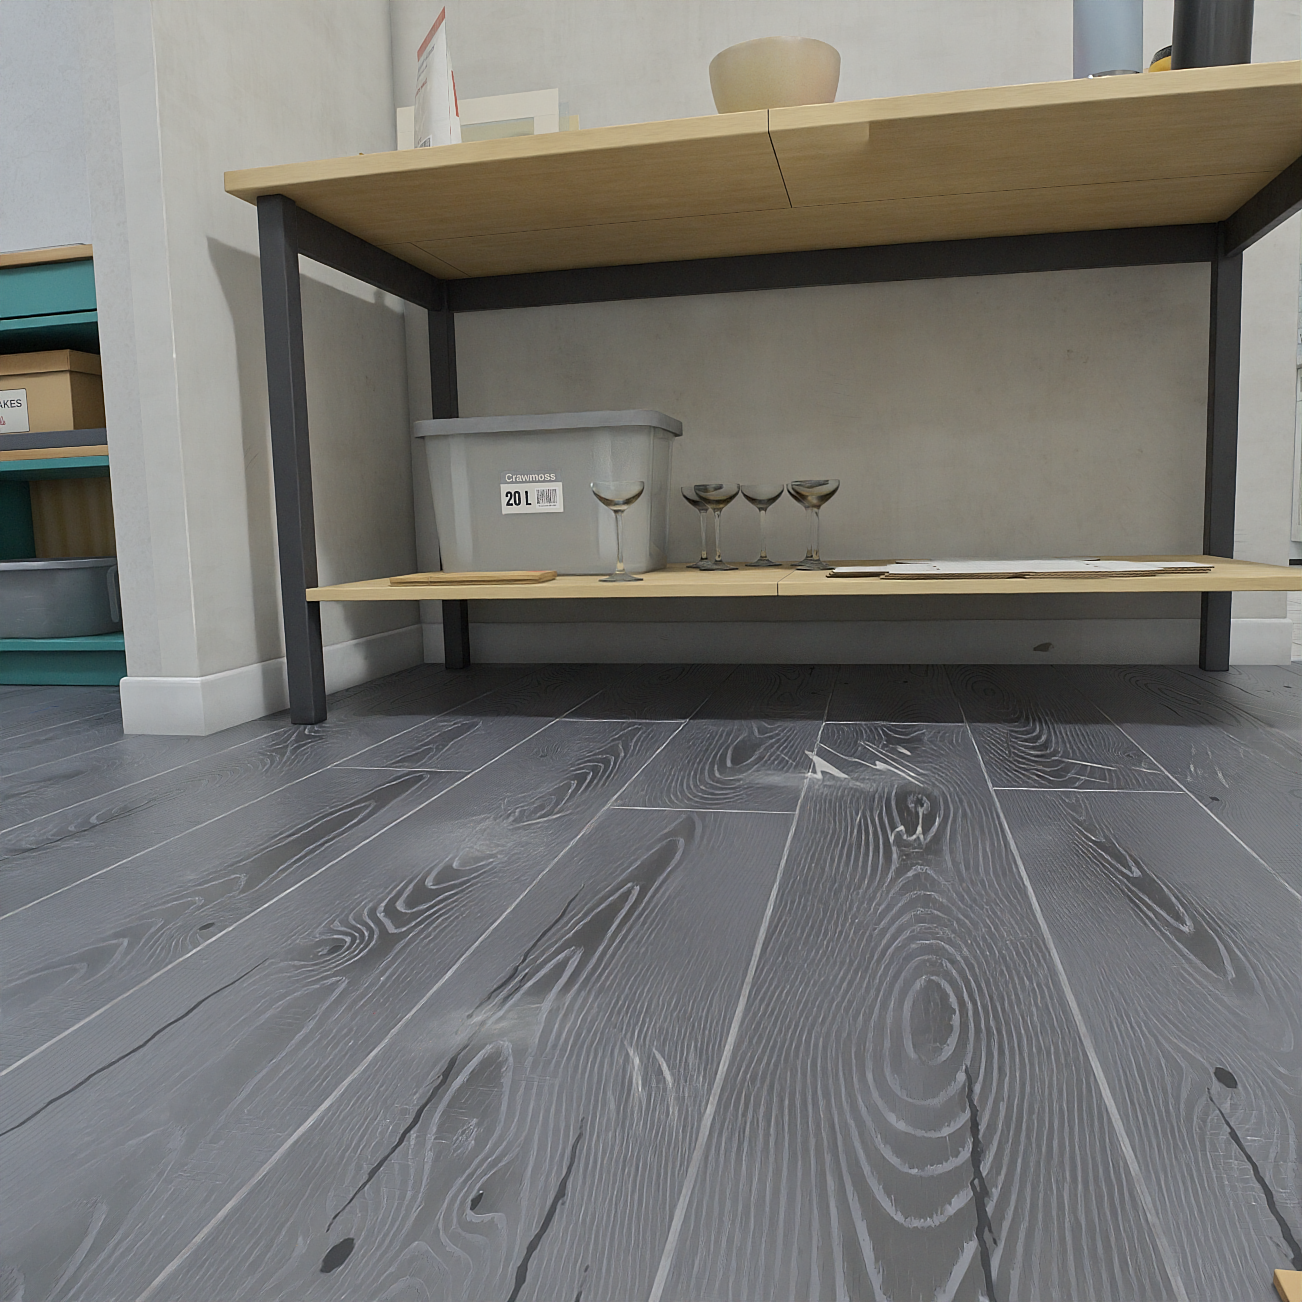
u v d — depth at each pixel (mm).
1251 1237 413
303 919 789
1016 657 1975
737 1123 508
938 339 1938
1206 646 1821
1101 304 1871
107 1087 553
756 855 911
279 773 1262
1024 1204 440
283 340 1496
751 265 1911
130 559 1504
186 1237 433
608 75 2002
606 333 2067
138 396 1468
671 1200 451
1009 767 1192
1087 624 1940
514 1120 516
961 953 696
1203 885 804
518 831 1001
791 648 2063
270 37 1666
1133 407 1882
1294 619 2590
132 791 1192
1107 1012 607
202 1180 472
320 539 1832
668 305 2035
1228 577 1273
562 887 845
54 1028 621
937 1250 414
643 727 1481
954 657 1999
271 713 1671
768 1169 471
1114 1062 552
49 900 841
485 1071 563
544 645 2170
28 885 878
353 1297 397
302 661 1555
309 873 894
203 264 1508
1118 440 1895
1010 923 744
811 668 1995
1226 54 1240
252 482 1632
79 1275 410
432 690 1859
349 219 1610
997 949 700
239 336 1596
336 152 1875
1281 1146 472
